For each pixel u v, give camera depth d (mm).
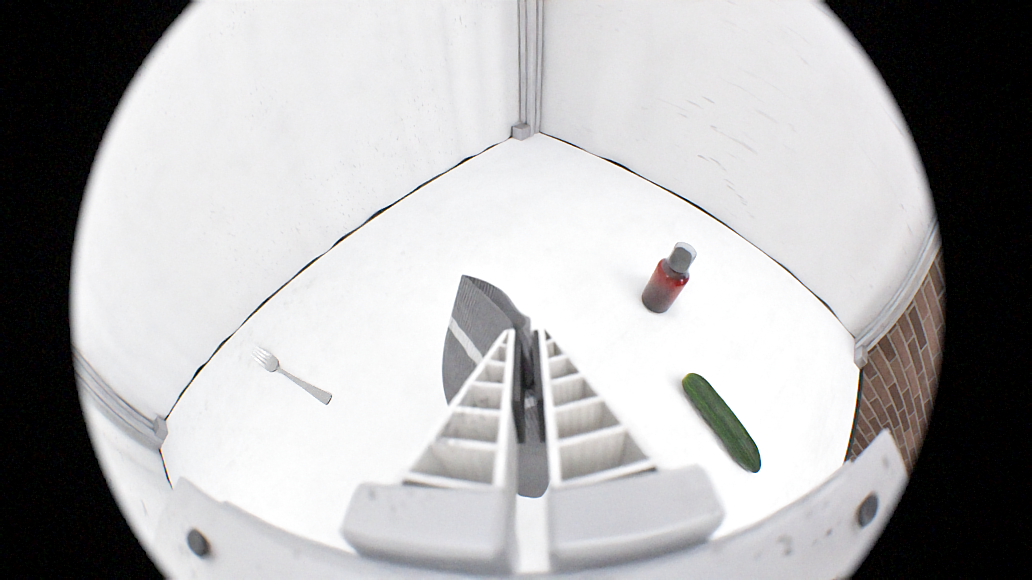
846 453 286
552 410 59
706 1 273
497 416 60
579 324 476
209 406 391
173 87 129
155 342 310
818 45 134
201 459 329
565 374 79
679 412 391
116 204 122
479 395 71
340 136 467
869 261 316
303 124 394
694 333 459
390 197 641
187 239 316
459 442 53
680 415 389
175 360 368
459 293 148
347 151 499
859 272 356
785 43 214
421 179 682
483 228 597
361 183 568
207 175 298
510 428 60
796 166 382
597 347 454
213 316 423
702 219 611
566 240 574
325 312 501
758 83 339
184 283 339
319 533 303
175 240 293
